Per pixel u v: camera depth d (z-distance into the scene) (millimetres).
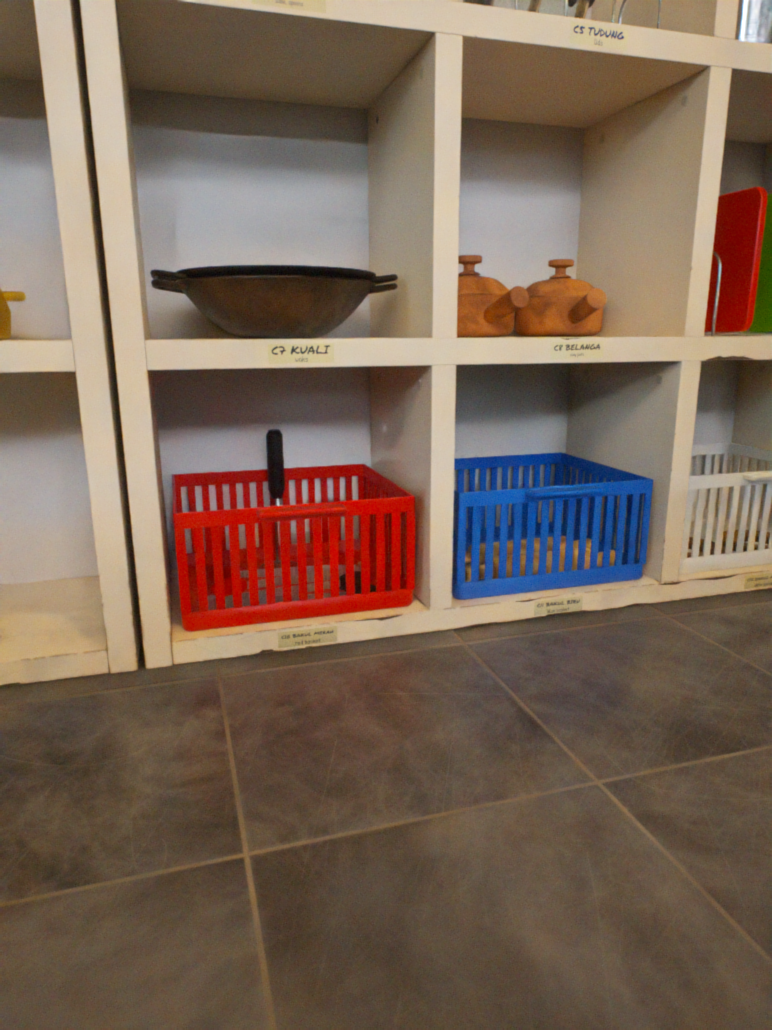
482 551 1196
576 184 1288
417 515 1069
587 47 918
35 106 1026
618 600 1145
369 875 584
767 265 1131
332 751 758
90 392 845
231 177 1122
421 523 1054
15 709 846
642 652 989
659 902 555
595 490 1078
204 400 1191
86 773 721
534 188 1267
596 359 1029
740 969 496
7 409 1109
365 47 906
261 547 1264
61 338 1107
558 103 1130
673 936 523
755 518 1213
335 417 1263
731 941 519
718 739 777
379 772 721
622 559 1225
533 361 1001
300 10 813
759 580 1221
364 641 1029
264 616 998
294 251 1176
